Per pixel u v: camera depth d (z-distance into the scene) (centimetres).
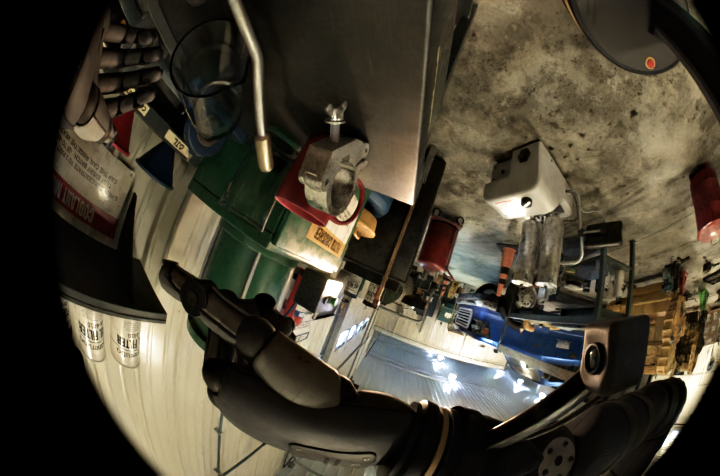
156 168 25.6
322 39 13.7
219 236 48.4
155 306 23.8
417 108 17.5
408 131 20.7
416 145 22.2
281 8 11.1
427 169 155.1
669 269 108.3
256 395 5.3
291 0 10.4
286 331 10.1
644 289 157.8
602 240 94.4
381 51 13.5
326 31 12.9
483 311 356.4
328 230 61.0
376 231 145.3
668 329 76.8
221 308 6.8
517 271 131.9
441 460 5.4
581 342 303.7
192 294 6.0
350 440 5.6
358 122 22.3
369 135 23.7
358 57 14.6
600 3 24.2
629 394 6.4
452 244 243.0
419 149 22.9
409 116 18.8
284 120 27.2
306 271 62.3
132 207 24.9
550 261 113.6
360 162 24.9
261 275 49.9
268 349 6.7
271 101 23.8
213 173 44.7
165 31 10.8
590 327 5.2
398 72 14.8
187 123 23.9
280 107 24.5
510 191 116.0
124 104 5.4
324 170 18.2
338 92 19.0
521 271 129.2
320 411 6.1
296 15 11.7
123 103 5.2
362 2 10.2
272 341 7.1
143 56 5.3
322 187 18.5
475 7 61.6
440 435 6.5
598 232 101.0
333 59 15.4
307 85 19.3
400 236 139.6
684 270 93.3
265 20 12.3
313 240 53.6
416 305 222.6
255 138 16.3
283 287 64.4
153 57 6.1
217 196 42.6
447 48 23.0
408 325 855.8
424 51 12.5
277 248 41.6
